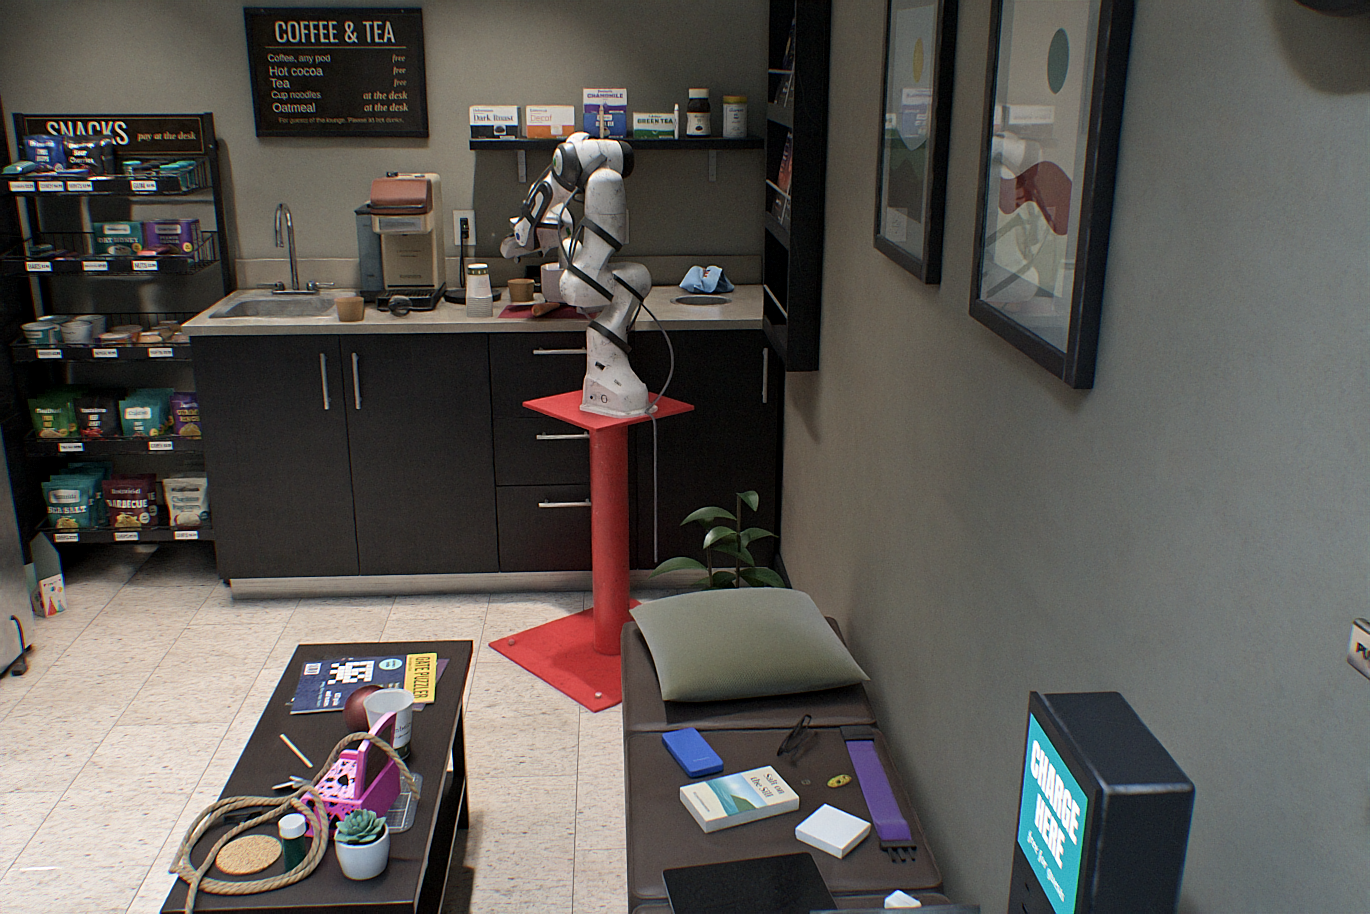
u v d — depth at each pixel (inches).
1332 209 36.57
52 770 120.92
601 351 132.17
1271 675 40.42
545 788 118.00
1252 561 41.50
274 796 85.32
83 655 144.12
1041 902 41.71
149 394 160.96
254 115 159.94
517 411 150.38
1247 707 41.99
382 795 82.56
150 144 158.83
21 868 106.37
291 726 94.22
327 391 146.69
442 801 106.21
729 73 162.43
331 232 165.68
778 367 156.95
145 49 157.43
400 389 148.71
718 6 159.83
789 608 103.02
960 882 77.59
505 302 157.82
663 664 97.68
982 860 72.83
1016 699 66.15
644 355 149.17
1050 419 60.30
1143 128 49.32
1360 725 35.64
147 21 156.44
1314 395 37.68
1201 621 45.17
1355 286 35.51
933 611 82.99
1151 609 49.35
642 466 153.44
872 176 99.62
